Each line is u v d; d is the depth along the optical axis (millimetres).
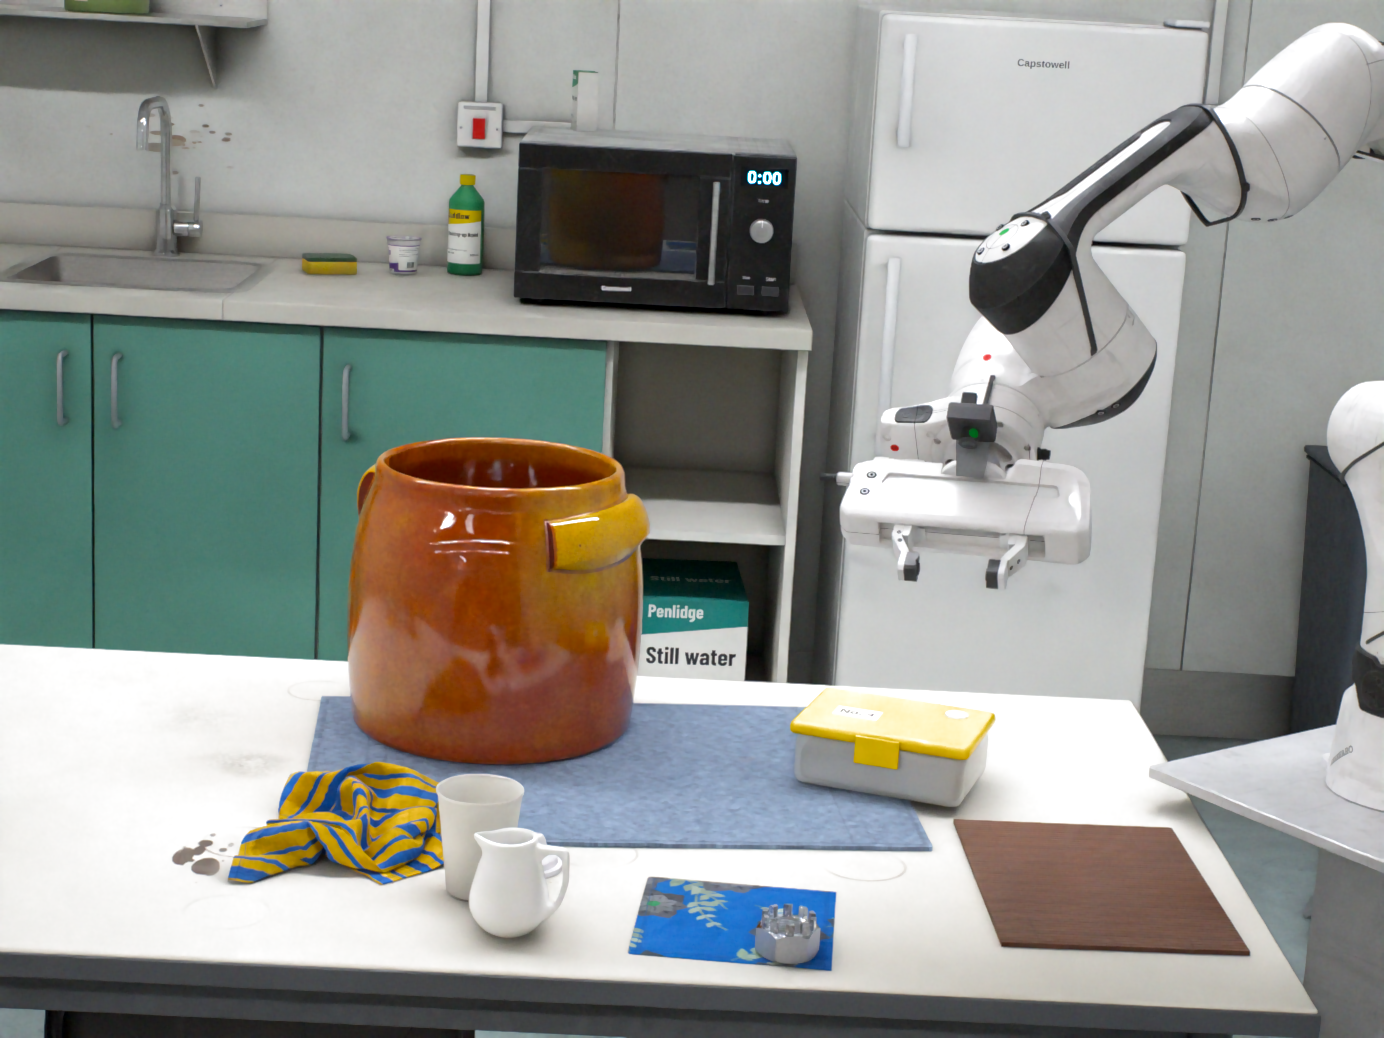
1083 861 2144
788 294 4206
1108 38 3952
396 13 4566
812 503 4795
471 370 4136
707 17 4571
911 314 4057
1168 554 4823
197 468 4174
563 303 4261
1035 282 1887
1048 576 4166
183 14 4530
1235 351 4727
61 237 4644
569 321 4097
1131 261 4038
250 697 2486
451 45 4580
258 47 4579
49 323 4113
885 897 2047
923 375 4082
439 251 4654
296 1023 2590
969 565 4161
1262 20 4578
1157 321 4062
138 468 4173
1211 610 4851
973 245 4031
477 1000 1914
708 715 2496
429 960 1870
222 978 1855
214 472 4176
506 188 4644
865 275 4046
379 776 2154
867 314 4057
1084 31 3949
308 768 2272
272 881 2009
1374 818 2187
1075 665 4204
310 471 4176
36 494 4183
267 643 4249
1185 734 4911
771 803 2247
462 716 2284
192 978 1855
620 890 2030
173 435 4160
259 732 2380
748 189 4160
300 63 4587
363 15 4566
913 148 3992
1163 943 1971
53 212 4633
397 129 4617
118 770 2251
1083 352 1921
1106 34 3950
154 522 4196
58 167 4630
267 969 1853
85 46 4577
